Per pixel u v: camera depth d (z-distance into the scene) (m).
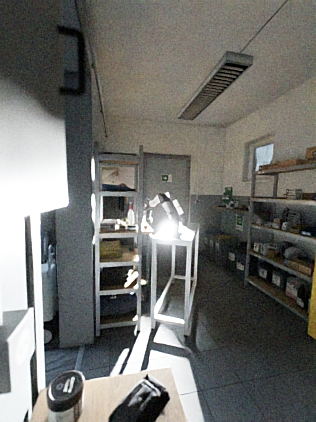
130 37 1.747
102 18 1.565
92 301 1.637
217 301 2.391
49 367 1.448
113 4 1.446
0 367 0.276
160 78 2.355
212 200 4.156
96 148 1.588
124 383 0.505
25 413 0.435
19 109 0.164
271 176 2.970
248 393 1.297
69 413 0.406
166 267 3.455
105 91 2.691
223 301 2.394
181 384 1.342
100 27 1.650
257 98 2.788
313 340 1.785
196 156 3.980
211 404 1.221
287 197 2.178
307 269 1.942
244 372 1.445
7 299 0.364
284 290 2.402
